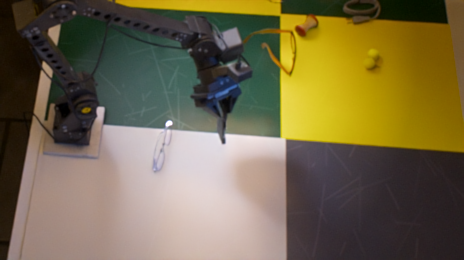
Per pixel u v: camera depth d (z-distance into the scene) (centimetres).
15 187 291.3
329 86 219.7
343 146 209.9
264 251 196.0
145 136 214.4
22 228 202.7
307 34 229.1
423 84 218.5
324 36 228.5
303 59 224.7
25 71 317.7
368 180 204.4
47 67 228.1
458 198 200.6
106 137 214.9
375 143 209.8
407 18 230.3
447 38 226.0
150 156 211.2
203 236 198.8
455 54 223.0
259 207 202.1
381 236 196.5
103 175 209.0
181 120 216.4
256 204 202.6
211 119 216.1
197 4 236.8
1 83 315.3
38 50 180.7
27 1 173.2
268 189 204.5
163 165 209.6
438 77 219.4
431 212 199.1
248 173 207.2
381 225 197.9
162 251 197.3
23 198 207.1
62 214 203.8
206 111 201.5
